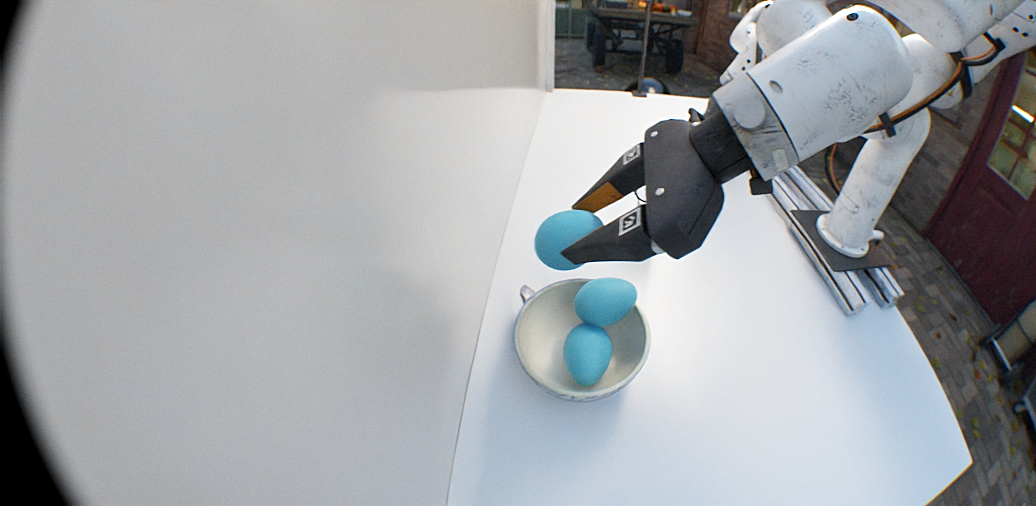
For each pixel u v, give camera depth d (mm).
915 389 286
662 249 203
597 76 4621
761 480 246
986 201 1156
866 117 149
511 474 264
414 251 231
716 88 4593
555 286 402
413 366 216
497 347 393
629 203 669
